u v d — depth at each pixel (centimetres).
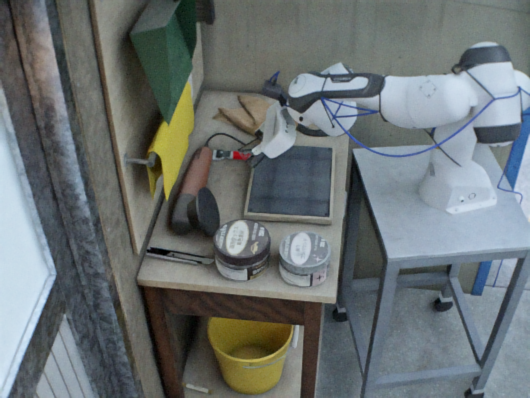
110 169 139.1
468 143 173.9
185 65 151.5
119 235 150.0
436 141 178.0
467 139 172.8
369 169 200.4
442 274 252.4
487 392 242.9
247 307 170.7
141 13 140.7
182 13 146.3
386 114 143.0
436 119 136.2
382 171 199.8
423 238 181.8
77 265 140.0
